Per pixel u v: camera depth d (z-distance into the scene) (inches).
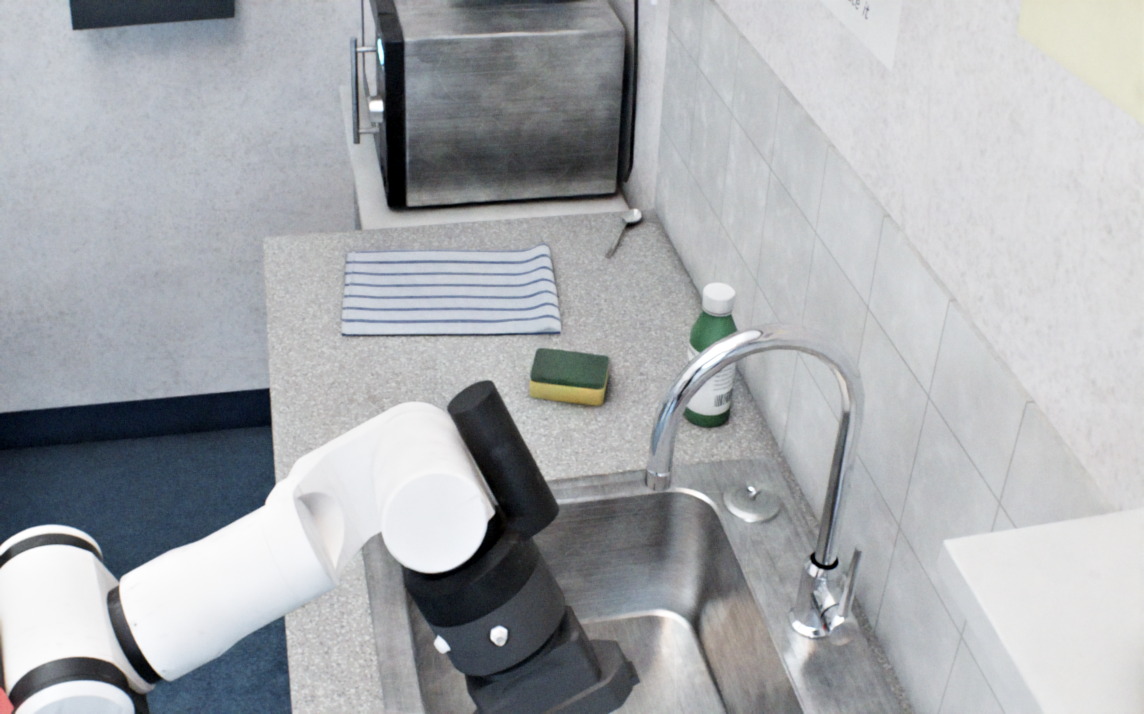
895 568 53.05
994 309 44.60
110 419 119.60
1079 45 37.98
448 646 34.76
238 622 32.86
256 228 113.27
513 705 35.64
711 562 62.19
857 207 54.09
